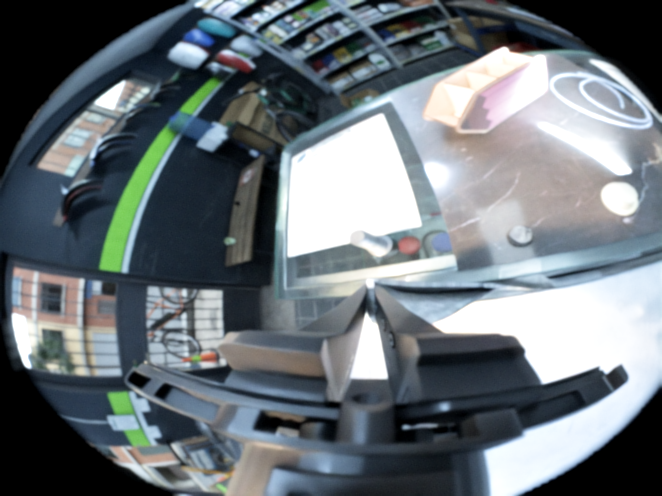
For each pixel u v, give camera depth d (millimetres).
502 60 143
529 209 170
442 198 227
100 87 639
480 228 197
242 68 1587
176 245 1301
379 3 811
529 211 170
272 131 2047
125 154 1018
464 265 199
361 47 1511
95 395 497
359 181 302
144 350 995
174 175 1356
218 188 1680
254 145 1989
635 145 88
